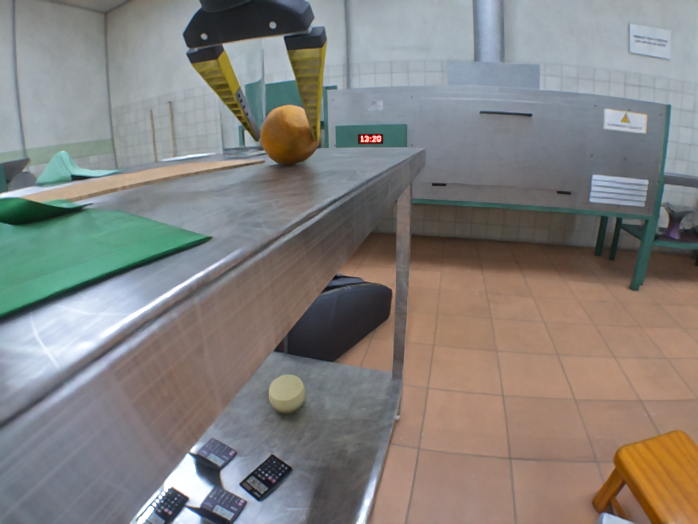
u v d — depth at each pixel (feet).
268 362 3.635
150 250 0.304
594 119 5.348
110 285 0.241
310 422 2.793
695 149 6.901
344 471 2.291
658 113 4.863
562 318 5.342
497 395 3.792
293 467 2.322
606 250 8.535
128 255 0.291
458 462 2.930
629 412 3.117
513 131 5.861
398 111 6.444
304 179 0.821
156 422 0.210
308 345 4.124
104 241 0.335
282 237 0.410
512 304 5.974
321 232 0.529
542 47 7.558
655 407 3.077
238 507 1.936
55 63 9.358
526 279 6.988
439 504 2.504
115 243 0.327
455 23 8.028
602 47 7.014
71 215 0.519
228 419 2.785
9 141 8.270
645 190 5.404
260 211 0.485
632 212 5.623
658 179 5.762
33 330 0.169
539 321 5.329
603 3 6.576
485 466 2.839
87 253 0.296
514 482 2.608
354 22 8.765
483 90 5.839
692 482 1.535
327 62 9.389
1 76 7.481
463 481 2.709
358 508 1.980
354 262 8.325
